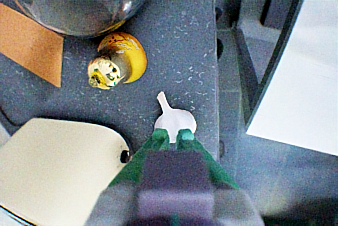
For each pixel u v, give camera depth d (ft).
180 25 0.675
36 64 0.980
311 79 0.750
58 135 1.029
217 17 0.953
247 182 5.740
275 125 0.941
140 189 0.232
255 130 0.994
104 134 1.028
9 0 0.779
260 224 0.255
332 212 5.647
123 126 1.107
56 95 1.105
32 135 1.063
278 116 0.905
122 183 0.402
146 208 0.229
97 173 0.886
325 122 0.846
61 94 1.086
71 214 0.731
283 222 6.384
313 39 0.656
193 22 0.657
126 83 0.905
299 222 6.213
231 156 5.220
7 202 0.716
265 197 5.991
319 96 0.782
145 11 0.677
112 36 0.725
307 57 0.703
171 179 0.250
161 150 0.329
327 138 0.895
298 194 5.482
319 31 0.632
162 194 0.226
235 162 5.326
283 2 1.978
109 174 0.956
